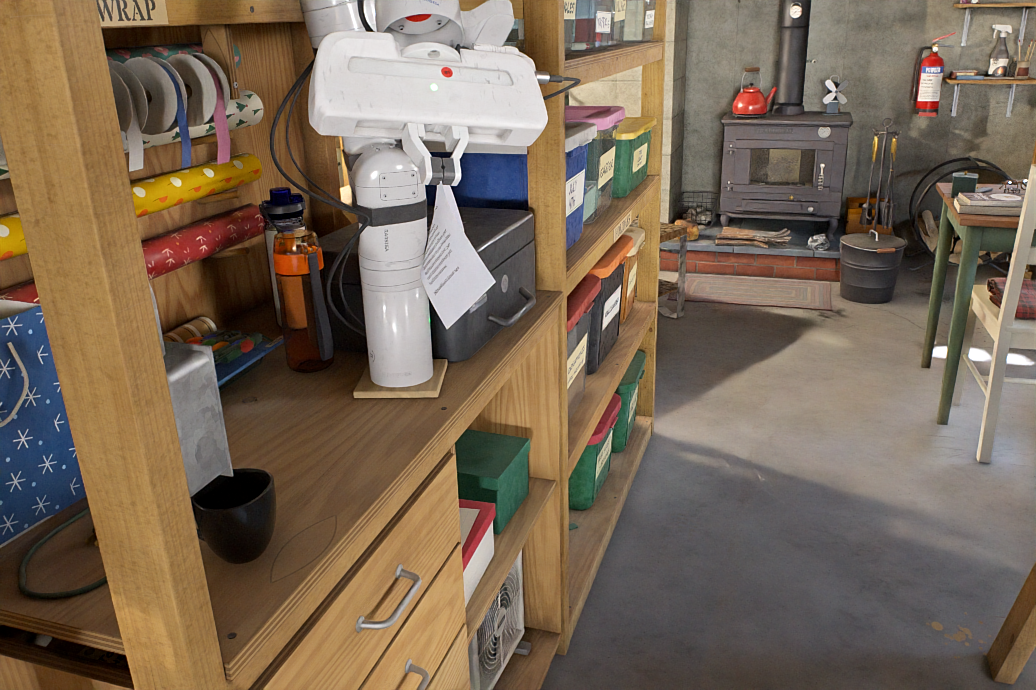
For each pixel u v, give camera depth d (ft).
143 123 3.107
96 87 1.752
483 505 4.968
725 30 16.568
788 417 10.137
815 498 8.449
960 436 9.568
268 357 4.492
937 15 15.384
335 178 5.722
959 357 9.510
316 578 2.766
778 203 15.449
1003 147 15.800
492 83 2.413
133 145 3.095
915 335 12.527
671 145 16.049
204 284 4.803
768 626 6.717
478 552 4.788
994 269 15.517
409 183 3.678
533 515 5.477
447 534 3.870
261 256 5.294
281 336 4.466
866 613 6.824
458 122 2.330
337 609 2.934
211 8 3.253
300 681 2.737
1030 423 9.812
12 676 2.696
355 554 3.084
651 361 9.460
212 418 2.215
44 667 2.623
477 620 4.538
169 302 4.544
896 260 13.637
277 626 2.567
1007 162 15.867
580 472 7.727
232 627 2.489
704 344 12.420
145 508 2.042
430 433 3.622
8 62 1.706
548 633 6.350
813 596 7.043
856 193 16.880
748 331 12.870
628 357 7.961
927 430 9.726
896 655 6.369
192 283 4.705
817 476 8.844
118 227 1.845
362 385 4.019
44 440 3.018
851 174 16.785
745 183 15.461
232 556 2.721
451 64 2.372
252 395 4.040
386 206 3.677
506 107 2.394
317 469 3.357
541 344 5.550
